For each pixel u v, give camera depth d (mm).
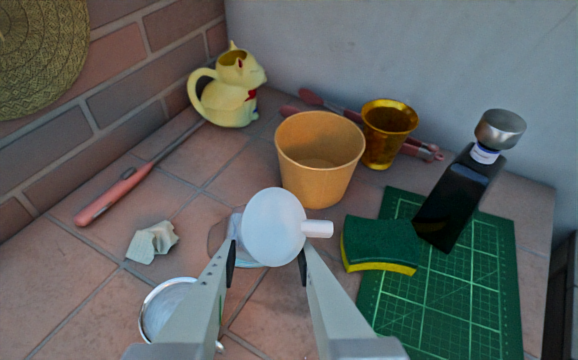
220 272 160
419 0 460
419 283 412
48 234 446
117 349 357
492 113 342
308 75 629
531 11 408
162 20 517
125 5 456
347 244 413
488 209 494
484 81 484
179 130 591
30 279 405
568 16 394
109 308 385
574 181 510
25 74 373
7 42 347
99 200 463
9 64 356
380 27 509
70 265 418
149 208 479
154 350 103
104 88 482
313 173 419
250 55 540
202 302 134
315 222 181
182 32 560
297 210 180
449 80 508
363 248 410
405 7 474
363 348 105
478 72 480
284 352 359
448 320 383
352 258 401
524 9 410
